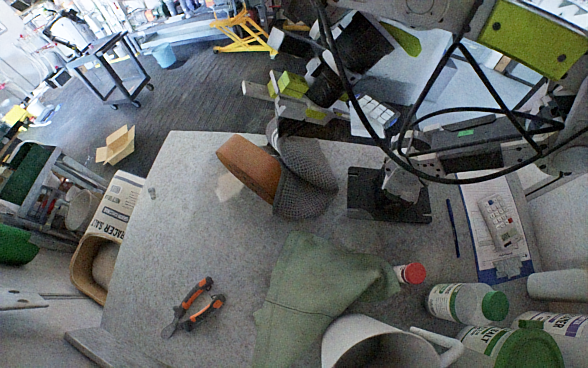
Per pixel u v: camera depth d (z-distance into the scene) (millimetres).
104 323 302
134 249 393
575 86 84
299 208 393
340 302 315
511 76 2207
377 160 492
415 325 316
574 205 337
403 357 221
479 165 206
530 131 131
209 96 1915
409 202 363
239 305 347
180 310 319
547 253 404
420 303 336
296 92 223
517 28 85
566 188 368
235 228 421
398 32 167
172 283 362
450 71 1442
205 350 301
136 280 359
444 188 451
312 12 171
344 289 327
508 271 328
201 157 509
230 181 473
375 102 1587
